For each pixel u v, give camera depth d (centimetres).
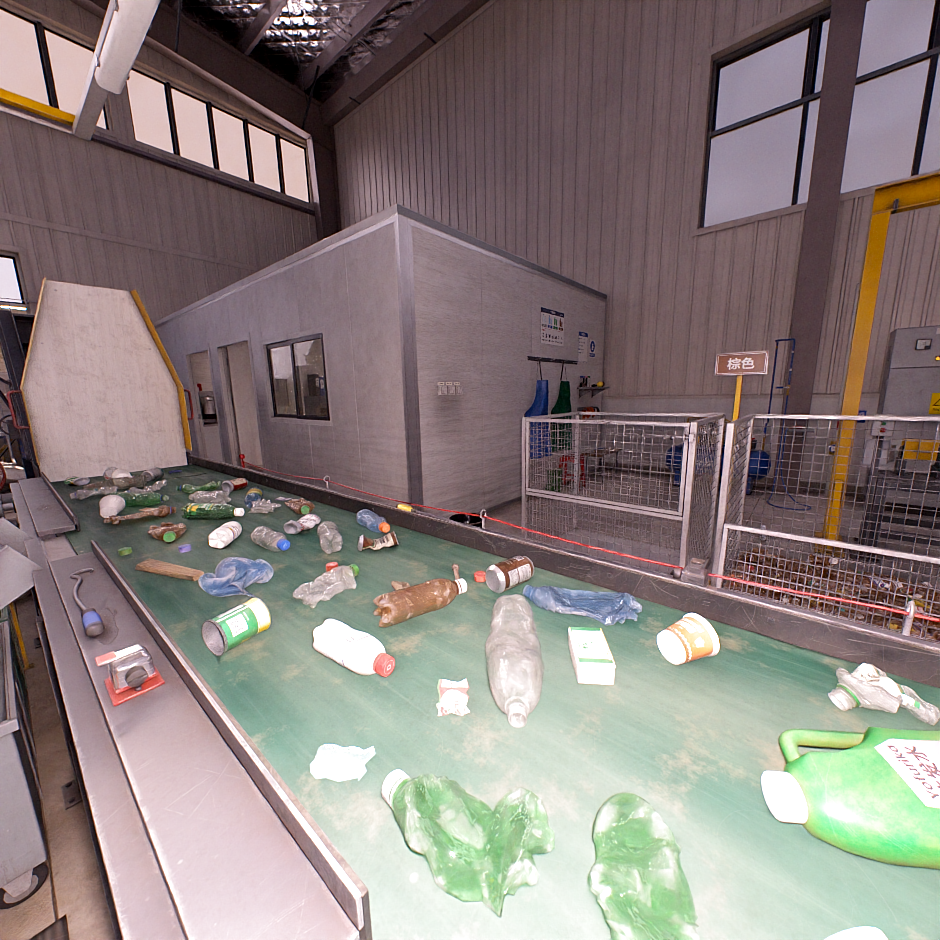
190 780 46.0
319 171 976.3
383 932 35.0
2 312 428.9
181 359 705.0
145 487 214.6
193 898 35.2
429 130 796.5
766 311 506.3
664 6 524.1
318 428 443.1
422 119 804.9
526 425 254.9
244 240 892.5
